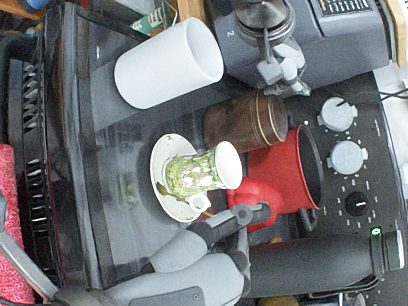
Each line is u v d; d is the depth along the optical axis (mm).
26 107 354
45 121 310
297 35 480
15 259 127
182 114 477
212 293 175
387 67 753
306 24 470
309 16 467
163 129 432
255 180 497
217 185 375
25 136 347
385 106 755
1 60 305
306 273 382
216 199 501
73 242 286
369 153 702
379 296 662
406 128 726
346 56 566
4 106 303
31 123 342
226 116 496
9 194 283
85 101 324
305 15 470
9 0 680
